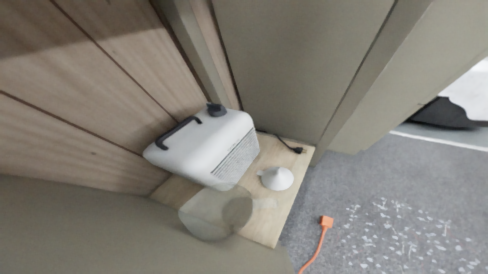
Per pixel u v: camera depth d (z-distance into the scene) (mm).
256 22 336
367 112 457
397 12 171
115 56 245
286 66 408
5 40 164
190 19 273
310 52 356
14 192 146
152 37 279
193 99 420
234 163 317
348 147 656
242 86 531
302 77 422
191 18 274
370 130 521
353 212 528
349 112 324
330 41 323
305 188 595
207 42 386
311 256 443
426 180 616
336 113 338
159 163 225
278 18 316
